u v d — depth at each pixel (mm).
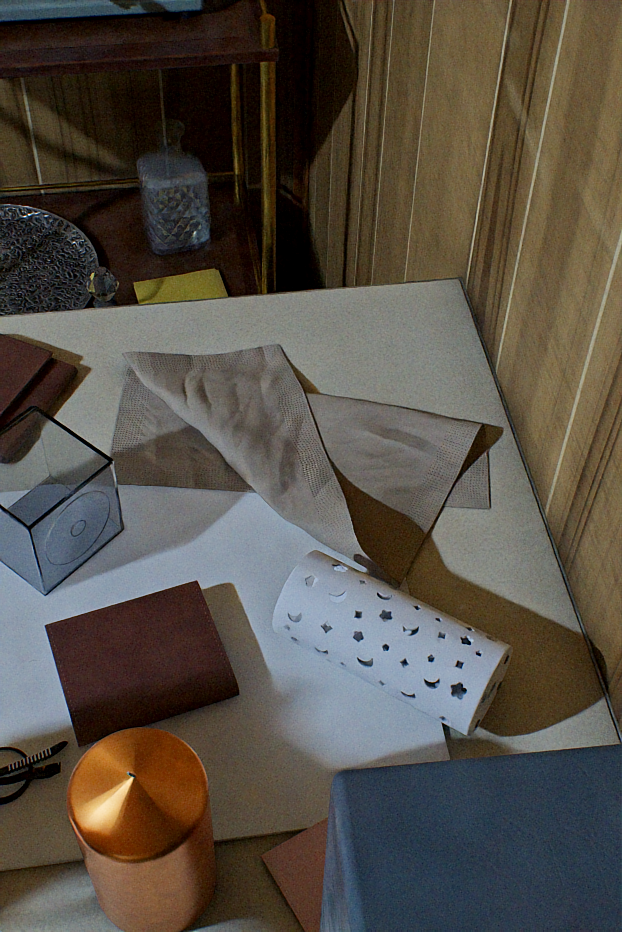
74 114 1856
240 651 799
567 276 786
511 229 897
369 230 1476
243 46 1330
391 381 969
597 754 354
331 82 1649
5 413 923
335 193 1711
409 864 332
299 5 1768
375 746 756
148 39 1334
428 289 1043
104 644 779
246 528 865
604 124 698
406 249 1273
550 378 841
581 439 790
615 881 330
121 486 888
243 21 1363
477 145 965
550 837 337
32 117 1849
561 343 811
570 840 337
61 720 763
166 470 899
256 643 803
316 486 880
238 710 770
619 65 668
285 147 1958
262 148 1429
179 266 1805
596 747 357
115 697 754
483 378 973
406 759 750
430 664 729
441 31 1041
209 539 858
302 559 772
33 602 820
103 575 836
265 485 879
